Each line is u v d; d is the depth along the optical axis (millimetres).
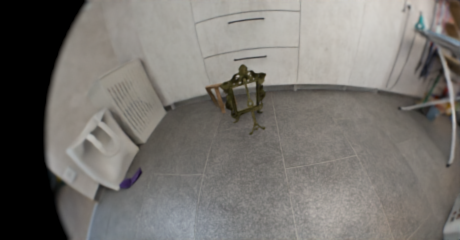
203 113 778
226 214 343
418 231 189
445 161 364
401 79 893
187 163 483
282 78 854
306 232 303
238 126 662
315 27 582
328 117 708
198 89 795
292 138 590
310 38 641
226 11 447
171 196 359
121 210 227
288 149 543
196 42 541
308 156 513
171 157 502
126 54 360
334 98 888
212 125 676
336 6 458
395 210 291
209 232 290
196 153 527
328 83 918
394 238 217
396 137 573
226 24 509
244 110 645
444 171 319
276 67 784
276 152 533
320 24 564
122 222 189
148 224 245
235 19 498
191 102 909
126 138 420
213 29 512
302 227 316
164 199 342
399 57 699
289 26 574
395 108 844
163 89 699
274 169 474
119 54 318
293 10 495
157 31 376
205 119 724
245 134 616
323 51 713
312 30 598
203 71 703
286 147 552
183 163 482
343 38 631
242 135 611
